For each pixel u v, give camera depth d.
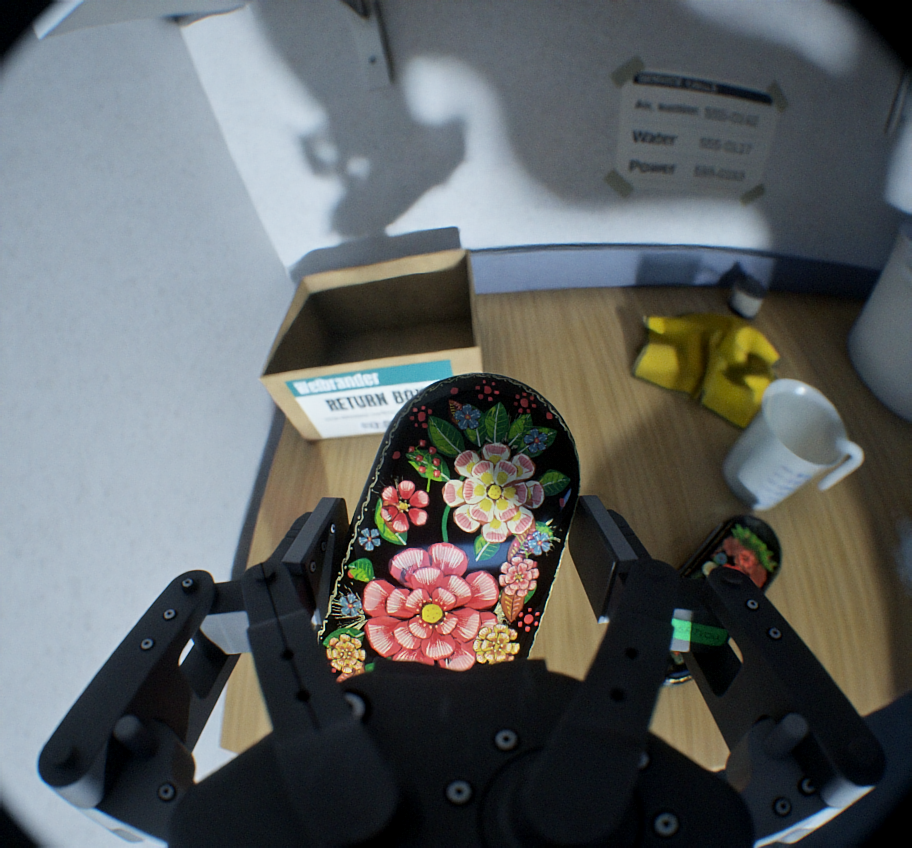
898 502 0.247
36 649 0.134
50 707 0.128
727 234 0.415
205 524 0.327
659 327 0.413
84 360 0.201
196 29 0.216
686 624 0.072
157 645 0.055
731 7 0.183
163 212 0.264
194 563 0.304
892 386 0.292
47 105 0.120
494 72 0.291
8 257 0.129
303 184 0.394
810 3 0.142
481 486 0.107
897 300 0.254
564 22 0.239
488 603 0.100
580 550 0.111
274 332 0.475
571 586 0.283
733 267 0.430
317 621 0.093
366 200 0.418
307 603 0.089
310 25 0.240
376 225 0.447
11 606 0.125
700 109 0.288
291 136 0.342
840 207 0.332
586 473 0.337
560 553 0.106
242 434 0.401
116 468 0.229
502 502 0.107
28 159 0.123
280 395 0.337
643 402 0.371
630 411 0.367
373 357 0.456
